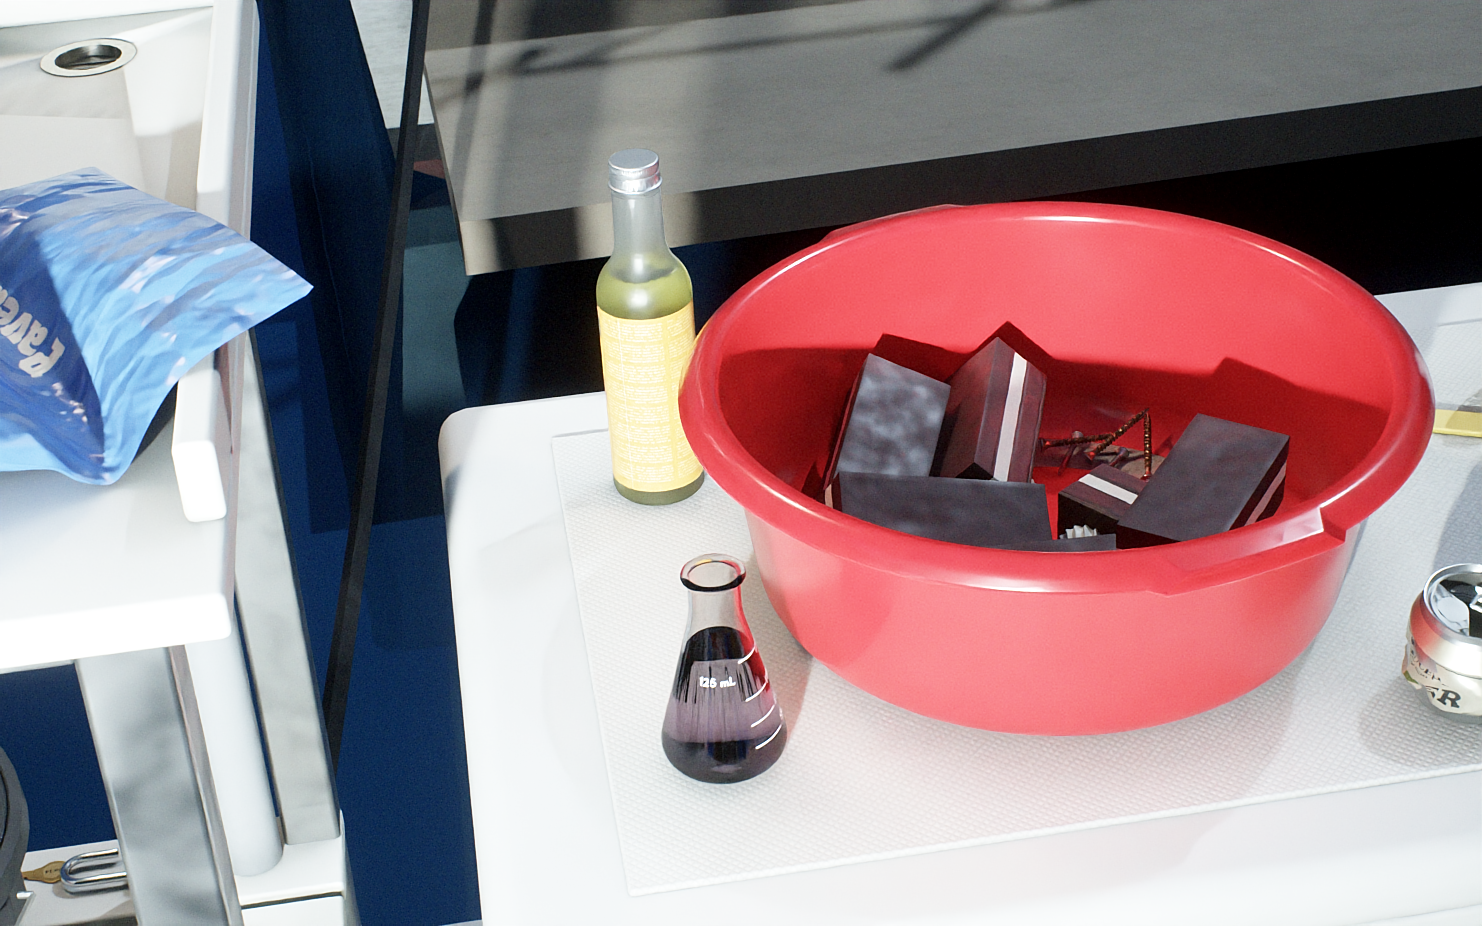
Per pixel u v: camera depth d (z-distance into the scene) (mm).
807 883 1120
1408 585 1296
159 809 962
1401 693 1216
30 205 1102
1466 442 1418
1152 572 1091
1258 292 1361
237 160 1129
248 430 1449
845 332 1398
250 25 1316
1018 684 1163
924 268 1411
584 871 1135
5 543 893
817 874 1125
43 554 885
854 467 1312
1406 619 1270
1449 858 1120
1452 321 1550
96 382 968
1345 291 1304
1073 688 1161
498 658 1284
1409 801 1149
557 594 1333
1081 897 1104
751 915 1103
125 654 922
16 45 1332
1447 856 1120
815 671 1256
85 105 1253
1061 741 1196
